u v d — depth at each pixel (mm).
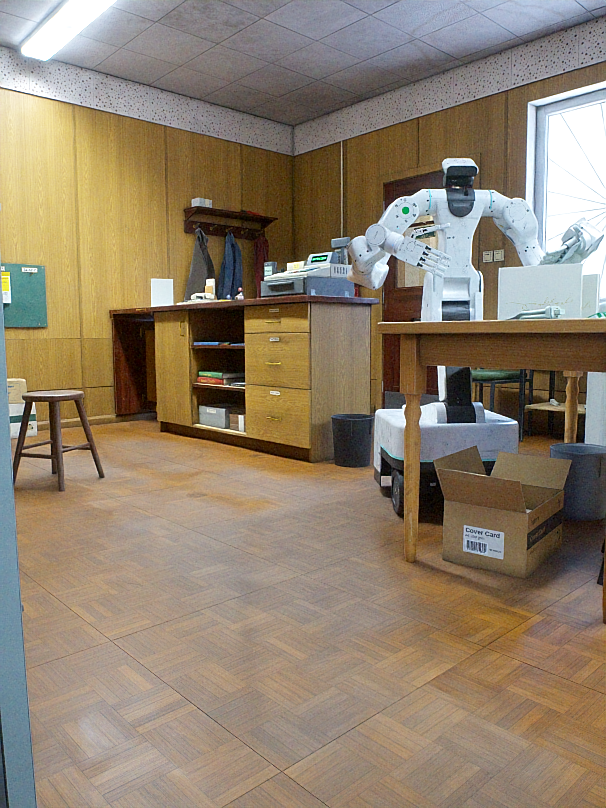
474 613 1642
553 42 4344
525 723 1169
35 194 4730
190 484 3100
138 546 2188
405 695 1269
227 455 3843
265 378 3799
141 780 1025
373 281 2372
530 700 1244
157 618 1627
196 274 5565
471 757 1076
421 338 1919
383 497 2829
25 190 4678
